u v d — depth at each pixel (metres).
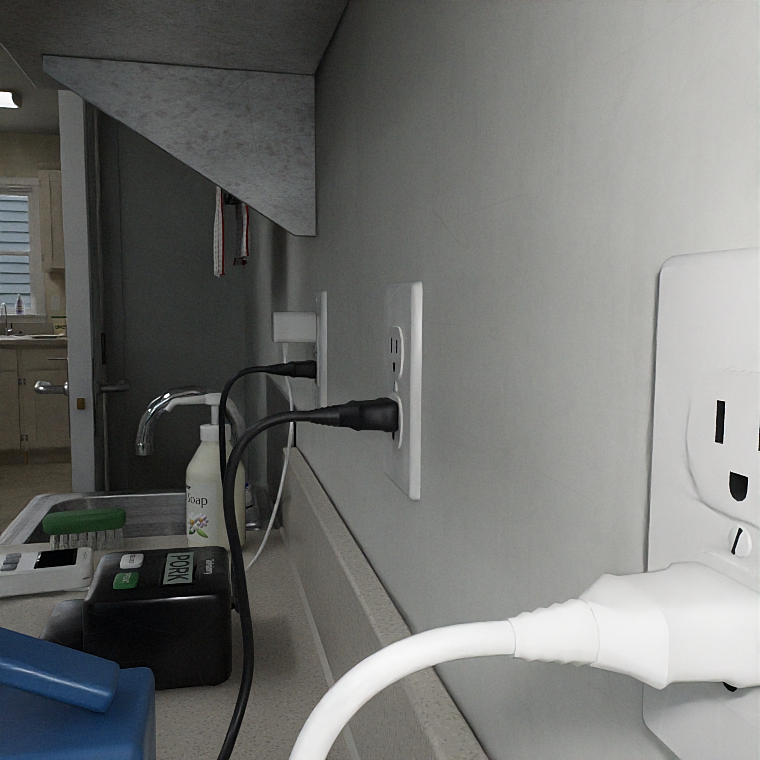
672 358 0.176
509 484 0.286
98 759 0.331
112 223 2.228
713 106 0.168
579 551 0.232
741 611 0.142
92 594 0.546
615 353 0.210
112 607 0.534
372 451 0.526
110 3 0.574
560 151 0.241
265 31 0.628
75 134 1.393
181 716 0.520
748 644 0.141
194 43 0.659
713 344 0.161
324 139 0.716
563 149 0.239
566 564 0.241
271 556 0.847
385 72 0.471
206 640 0.550
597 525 0.221
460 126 0.334
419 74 0.397
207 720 0.515
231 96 0.731
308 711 0.527
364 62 0.532
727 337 0.157
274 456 1.243
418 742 0.332
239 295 2.339
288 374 0.743
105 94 0.707
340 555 0.539
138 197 2.250
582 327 0.228
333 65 0.660
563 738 0.245
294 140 0.747
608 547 0.215
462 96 0.331
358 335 0.569
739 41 0.160
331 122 0.675
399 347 0.421
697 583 0.153
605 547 0.217
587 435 0.226
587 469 0.226
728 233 0.164
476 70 0.314
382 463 0.496
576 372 0.232
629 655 0.140
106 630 0.535
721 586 0.149
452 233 0.347
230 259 2.323
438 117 0.366
